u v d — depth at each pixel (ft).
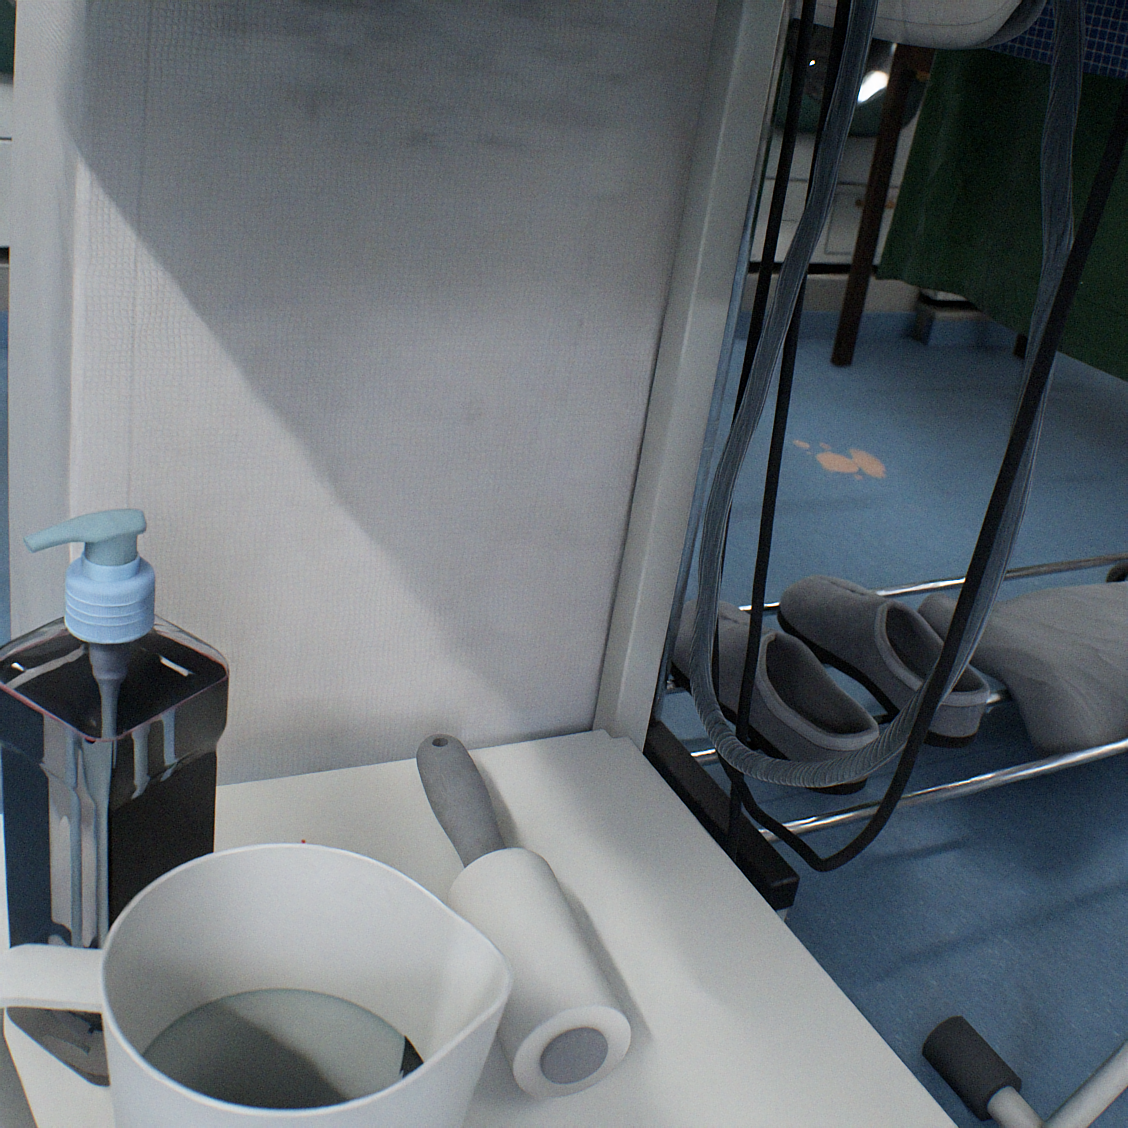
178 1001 1.384
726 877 2.204
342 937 1.439
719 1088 1.762
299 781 2.284
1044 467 7.521
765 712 3.617
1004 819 4.200
